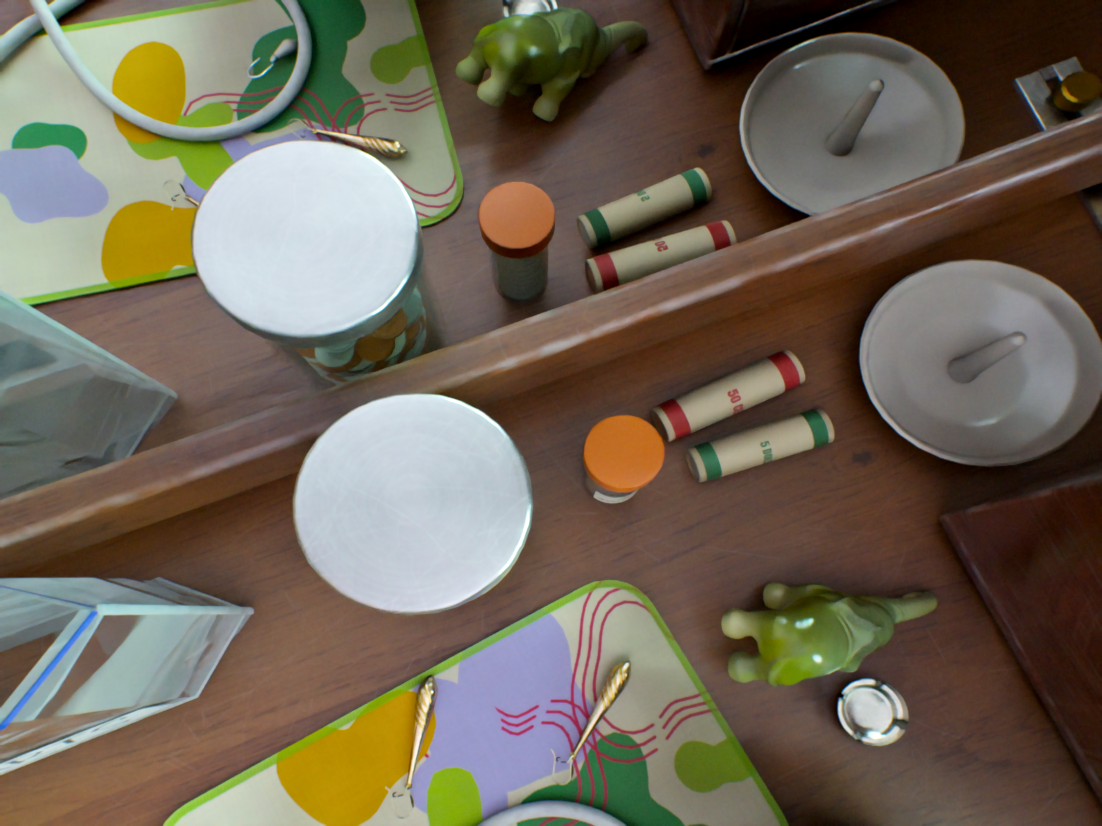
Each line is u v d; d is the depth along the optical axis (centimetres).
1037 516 37.2
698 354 48.0
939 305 47.6
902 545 45.8
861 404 47.4
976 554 43.2
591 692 44.2
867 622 40.7
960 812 43.3
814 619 40.1
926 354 47.5
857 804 43.4
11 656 45.2
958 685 44.4
